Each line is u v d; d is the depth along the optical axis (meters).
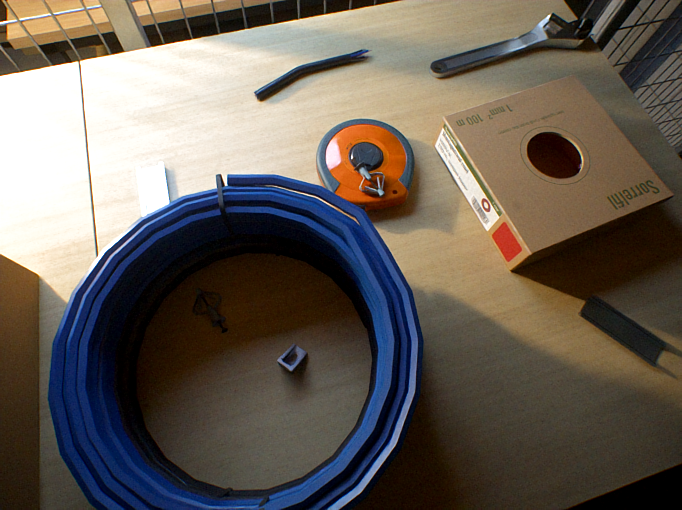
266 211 0.440
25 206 0.560
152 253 0.429
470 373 0.495
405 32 0.710
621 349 0.512
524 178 0.532
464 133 0.557
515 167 0.538
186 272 0.514
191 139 0.611
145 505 0.332
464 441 0.466
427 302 0.527
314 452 0.457
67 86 0.642
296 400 0.477
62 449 0.343
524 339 0.513
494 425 0.473
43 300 0.512
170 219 0.428
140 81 0.650
